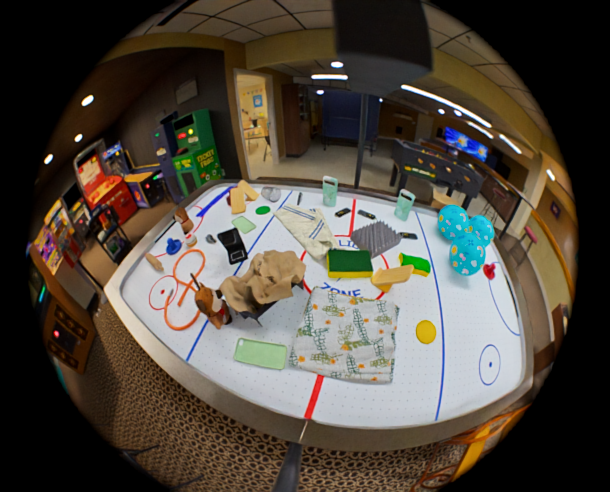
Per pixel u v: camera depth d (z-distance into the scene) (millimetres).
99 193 1920
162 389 697
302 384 337
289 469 96
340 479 300
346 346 364
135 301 473
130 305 456
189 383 288
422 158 1644
